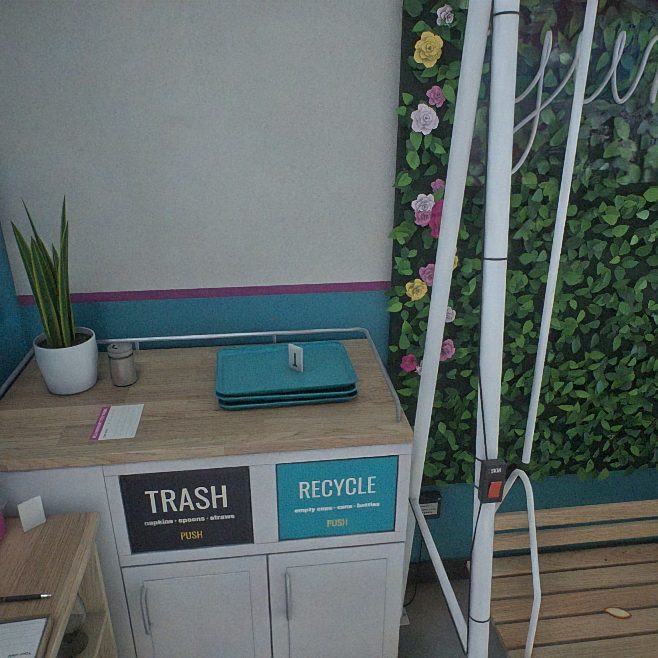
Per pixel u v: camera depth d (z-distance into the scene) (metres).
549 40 1.495
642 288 1.860
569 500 2.263
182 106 1.564
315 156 1.656
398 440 1.390
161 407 1.487
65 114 1.537
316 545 1.491
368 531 1.497
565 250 1.811
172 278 1.739
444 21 1.505
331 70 1.575
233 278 1.762
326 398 1.521
